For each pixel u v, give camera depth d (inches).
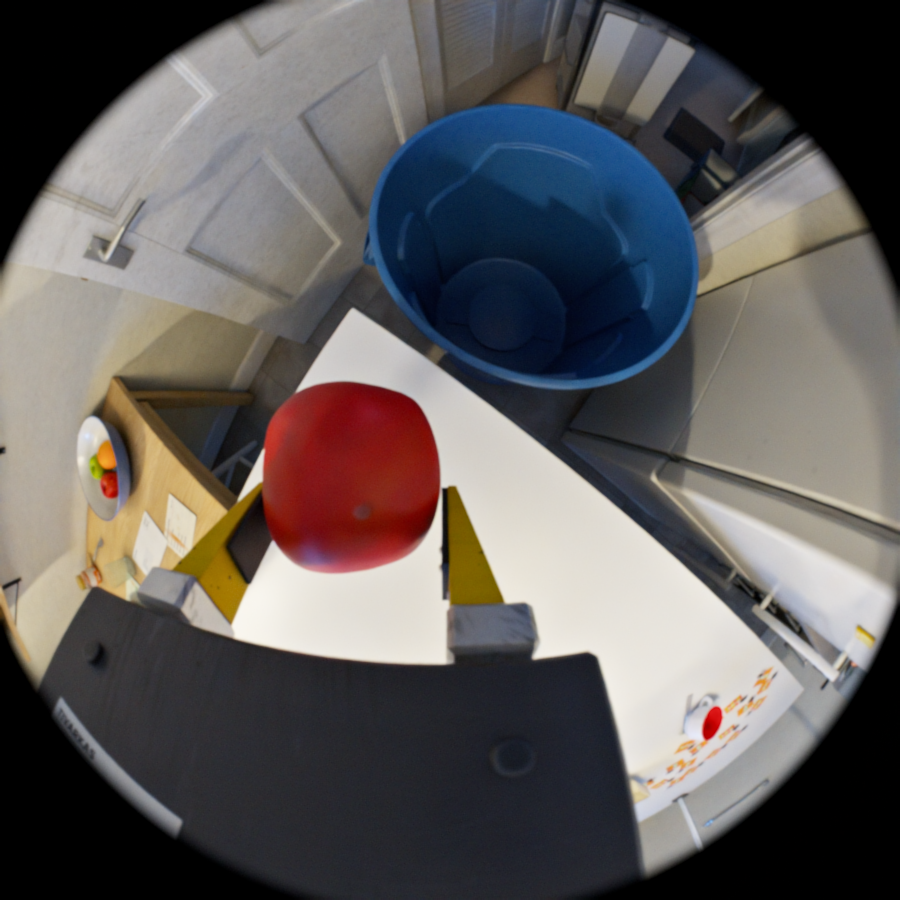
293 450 3.02
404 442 3.43
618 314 29.44
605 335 32.86
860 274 6.10
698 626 16.79
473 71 32.20
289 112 15.61
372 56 14.75
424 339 49.42
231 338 40.51
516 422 50.28
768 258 16.90
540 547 16.51
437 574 16.99
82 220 7.91
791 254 14.03
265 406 52.05
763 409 13.91
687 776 20.13
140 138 7.54
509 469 16.09
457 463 16.18
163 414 35.02
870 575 3.65
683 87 34.96
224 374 44.00
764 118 21.77
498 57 30.85
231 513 3.52
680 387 24.91
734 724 18.51
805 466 9.35
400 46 15.01
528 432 50.37
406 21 11.85
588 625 17.02
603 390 43.47
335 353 15.81
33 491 15.29
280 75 11.41
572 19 18.53
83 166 5.13
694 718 16.54
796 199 9.09
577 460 50.50
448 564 3.13
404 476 3.42
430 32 15.50
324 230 34.02
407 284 29.25
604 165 20.21
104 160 6.35
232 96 10.35
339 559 3.23
